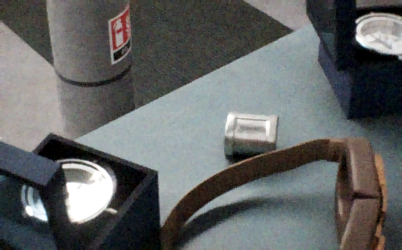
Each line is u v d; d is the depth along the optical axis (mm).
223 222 653
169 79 2471
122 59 1916
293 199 674
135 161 710
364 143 603
